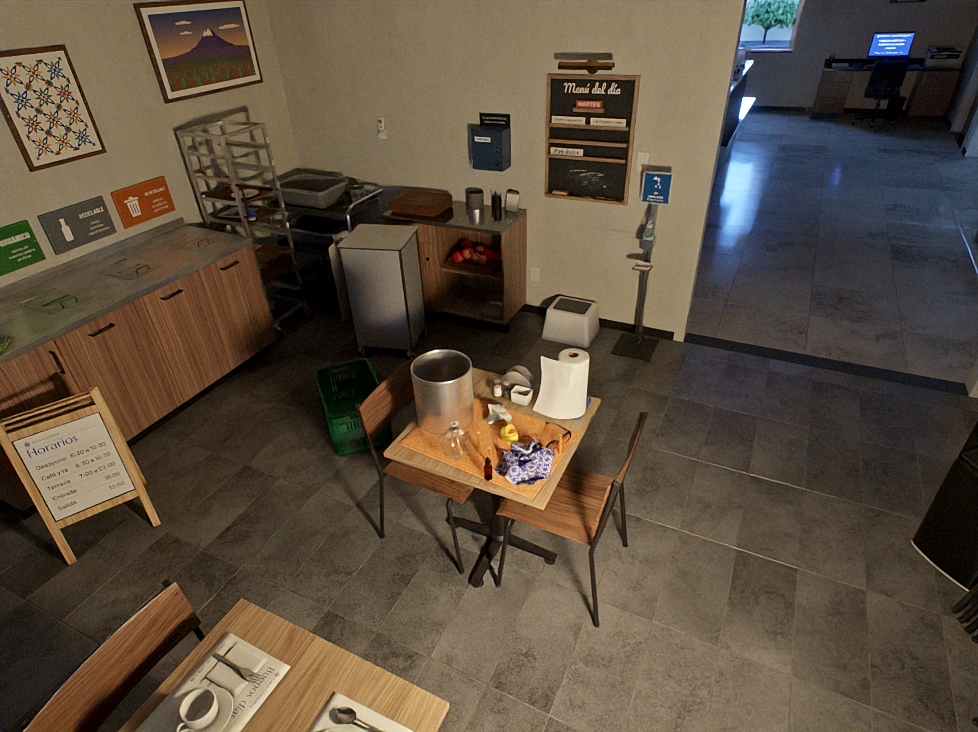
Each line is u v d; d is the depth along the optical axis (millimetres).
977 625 2401
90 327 3251
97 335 3294
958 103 8876
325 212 4558
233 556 2964
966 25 9085
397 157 4731
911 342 4283
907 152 8126
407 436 2499
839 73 9547
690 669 2394
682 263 4127
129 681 1776
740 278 5252
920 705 2256
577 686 2356
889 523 2957
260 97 4699
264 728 1561
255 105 4672
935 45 9340
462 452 2401
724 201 6909
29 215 3449
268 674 1679
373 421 2662
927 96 9224
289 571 2872
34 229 3486
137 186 3951
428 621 2617
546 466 2273
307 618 2658
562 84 3870
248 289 4177
